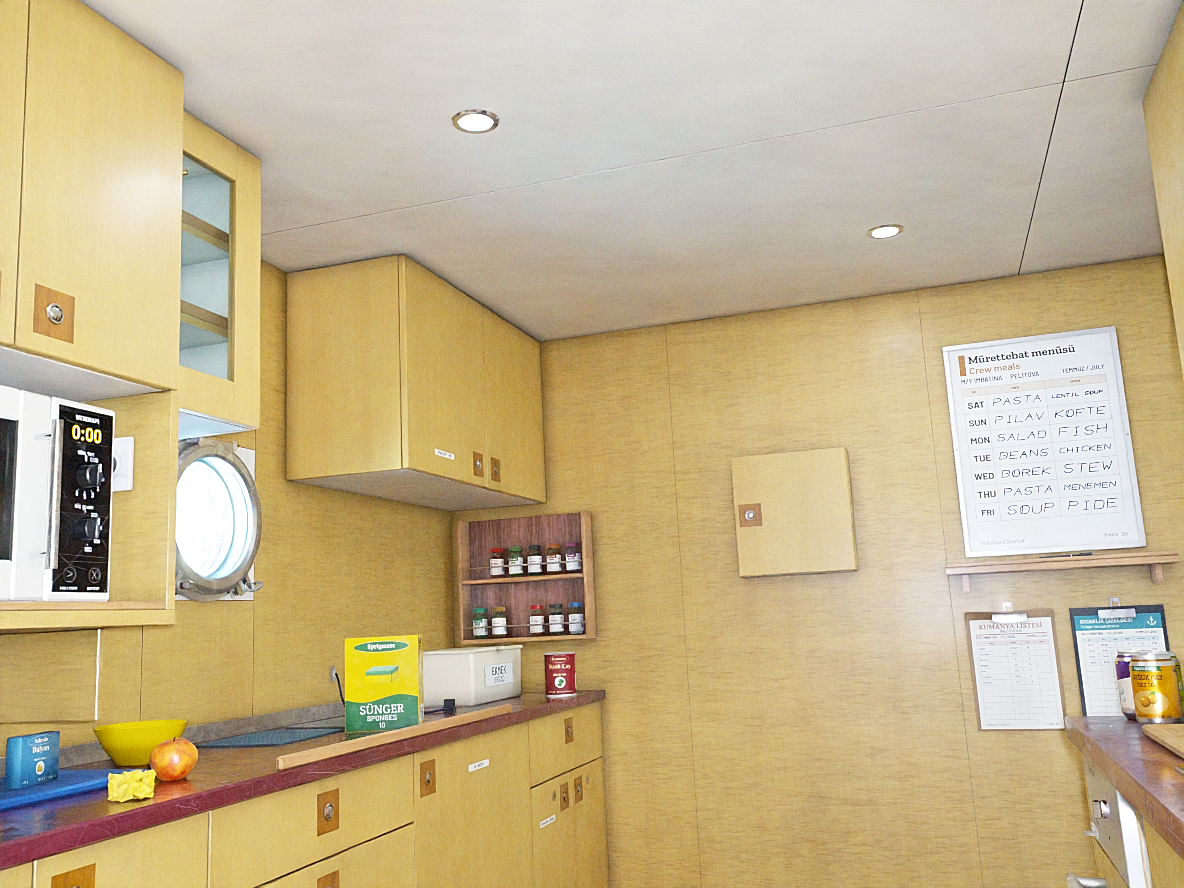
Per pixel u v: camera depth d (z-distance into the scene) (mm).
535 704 2774
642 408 3348
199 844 1487
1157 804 1082
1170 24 1752
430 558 3330
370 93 1838
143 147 1625
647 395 3349
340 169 2132
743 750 3086
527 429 3297
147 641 2116
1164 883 1216
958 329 3073
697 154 2143
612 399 3385
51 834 1229
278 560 2561
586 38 1699
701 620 3184
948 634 2955
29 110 1420
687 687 3167
